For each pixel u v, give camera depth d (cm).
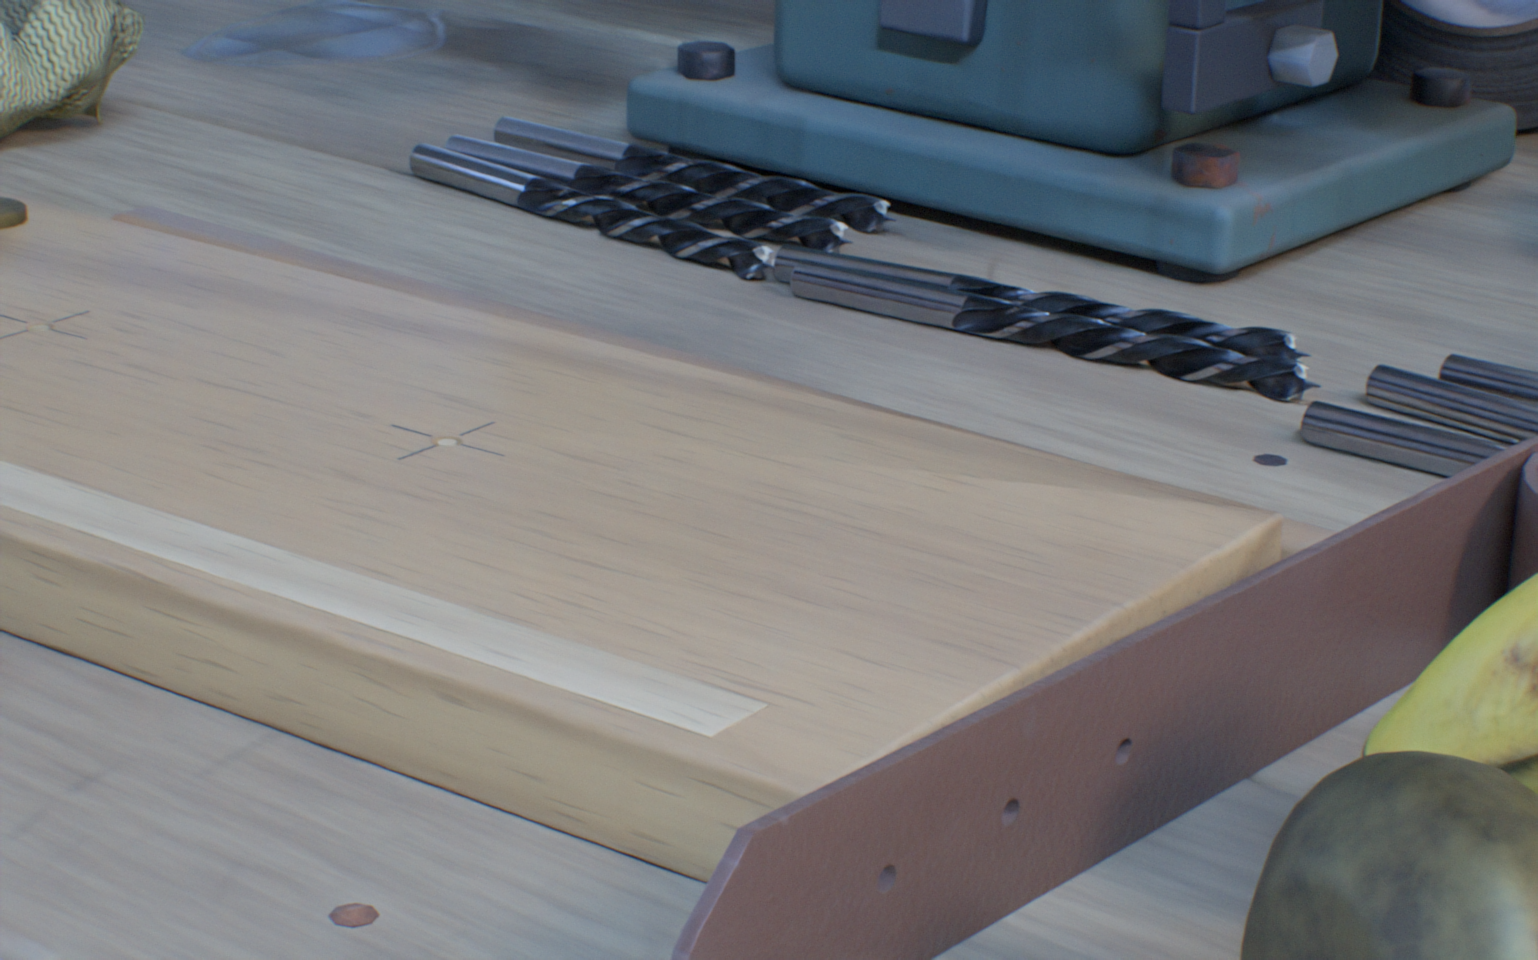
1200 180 67.4
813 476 50.7
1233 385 61.8
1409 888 32.6
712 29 90.7
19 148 76.1
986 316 63.7
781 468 51.0
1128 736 41.9
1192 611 42.6
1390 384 59.8
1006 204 69.8
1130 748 42.1
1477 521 48.4
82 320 57.4
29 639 48.2
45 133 77.5
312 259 65.7
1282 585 44.2
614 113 80.9
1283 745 45.4
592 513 48.9
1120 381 61.5
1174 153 67.8
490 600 45.5
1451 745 37.3
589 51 87.6
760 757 40.8
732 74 76.1
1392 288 67.9
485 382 54.7
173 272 60.4
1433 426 59.4
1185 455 57.5
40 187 72.8
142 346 56.1
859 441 52.3
